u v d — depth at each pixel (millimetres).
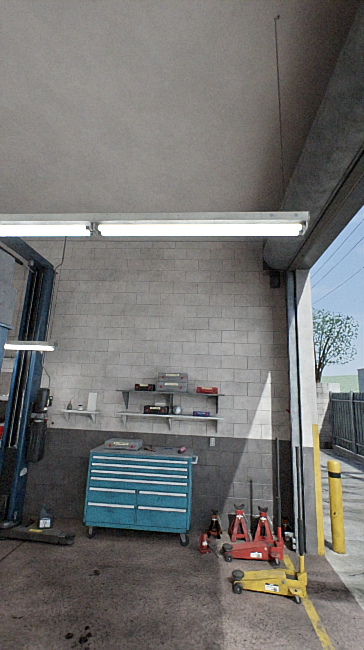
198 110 2776
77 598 2732
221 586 2988
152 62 2386
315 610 2707
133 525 3770
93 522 3810
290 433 4037
